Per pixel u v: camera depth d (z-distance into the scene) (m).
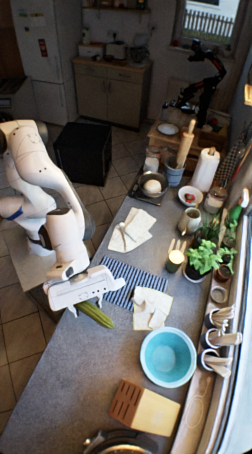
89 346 0.877
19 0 2.107
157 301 0.989
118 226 1.216
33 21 2.276
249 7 1.939
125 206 1.327
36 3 2.101
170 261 1.016
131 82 2.759
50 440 0.670
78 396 0.767
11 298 1.811
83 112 3.364
